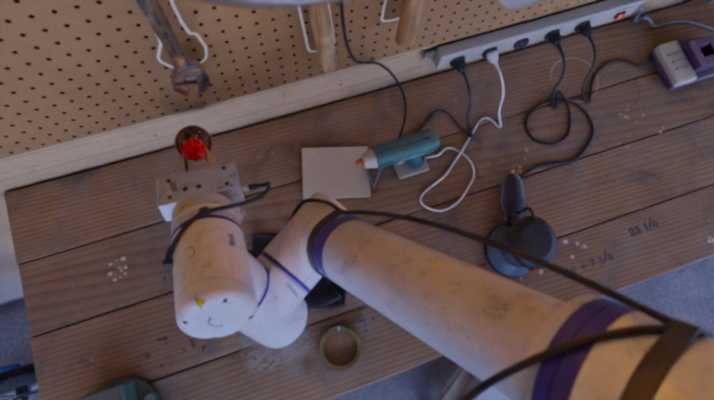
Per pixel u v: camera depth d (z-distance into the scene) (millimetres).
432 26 839
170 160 981
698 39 1093
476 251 982
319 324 920
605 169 1053
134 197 956
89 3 544
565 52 1123
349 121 1035
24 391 1357
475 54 988
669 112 1103
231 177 715
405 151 881
